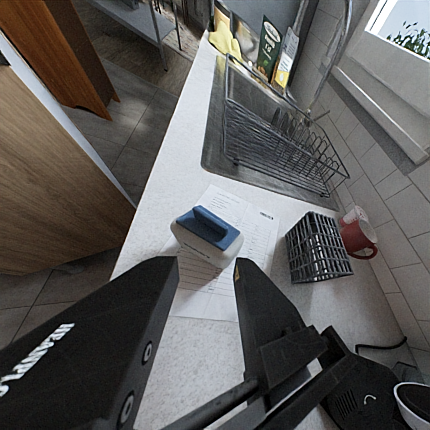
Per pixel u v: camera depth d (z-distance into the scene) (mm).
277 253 244
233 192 255
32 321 531
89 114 992
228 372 139
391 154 380
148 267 66
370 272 393
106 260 708
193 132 271
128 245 143
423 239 311
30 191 345
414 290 322
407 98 393
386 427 118
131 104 1220
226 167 272
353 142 487
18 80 235
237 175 278
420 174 319
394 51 427
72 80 848
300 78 850
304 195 389
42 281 582
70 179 373
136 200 902
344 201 514
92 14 1478
